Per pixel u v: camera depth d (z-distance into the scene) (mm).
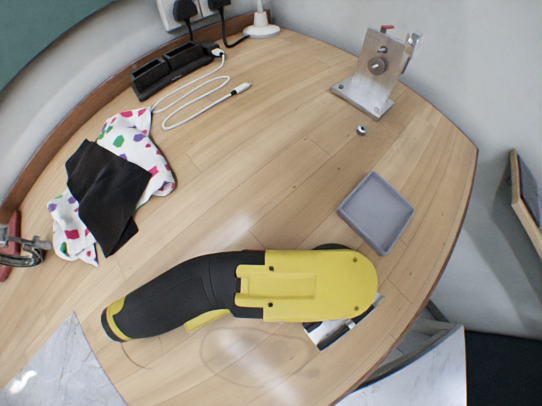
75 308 135
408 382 147
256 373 125
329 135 232
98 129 265
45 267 152
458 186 198
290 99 263
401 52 171
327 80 287
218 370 125
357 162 214
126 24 214
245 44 360
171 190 200
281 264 126
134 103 286
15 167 168
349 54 339
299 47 347
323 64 312
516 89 110
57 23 96
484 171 254
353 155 218
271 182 205
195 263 129
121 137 212
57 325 117
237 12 359
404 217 180
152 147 217
